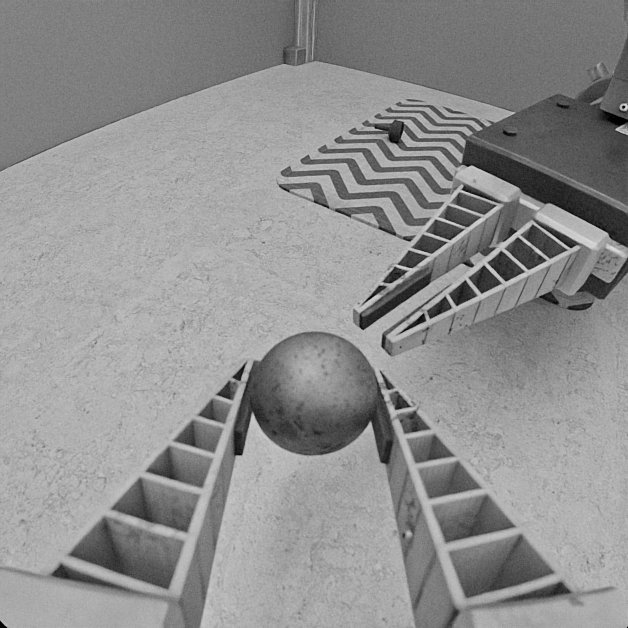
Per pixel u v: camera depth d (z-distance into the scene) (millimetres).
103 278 263
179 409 198
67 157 387
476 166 162
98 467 174
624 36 411
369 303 122
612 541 158
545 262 122
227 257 284
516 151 147
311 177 366
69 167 372
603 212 127
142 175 363
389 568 153
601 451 191
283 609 140
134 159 385
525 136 155
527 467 185
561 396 214
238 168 379
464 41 532
